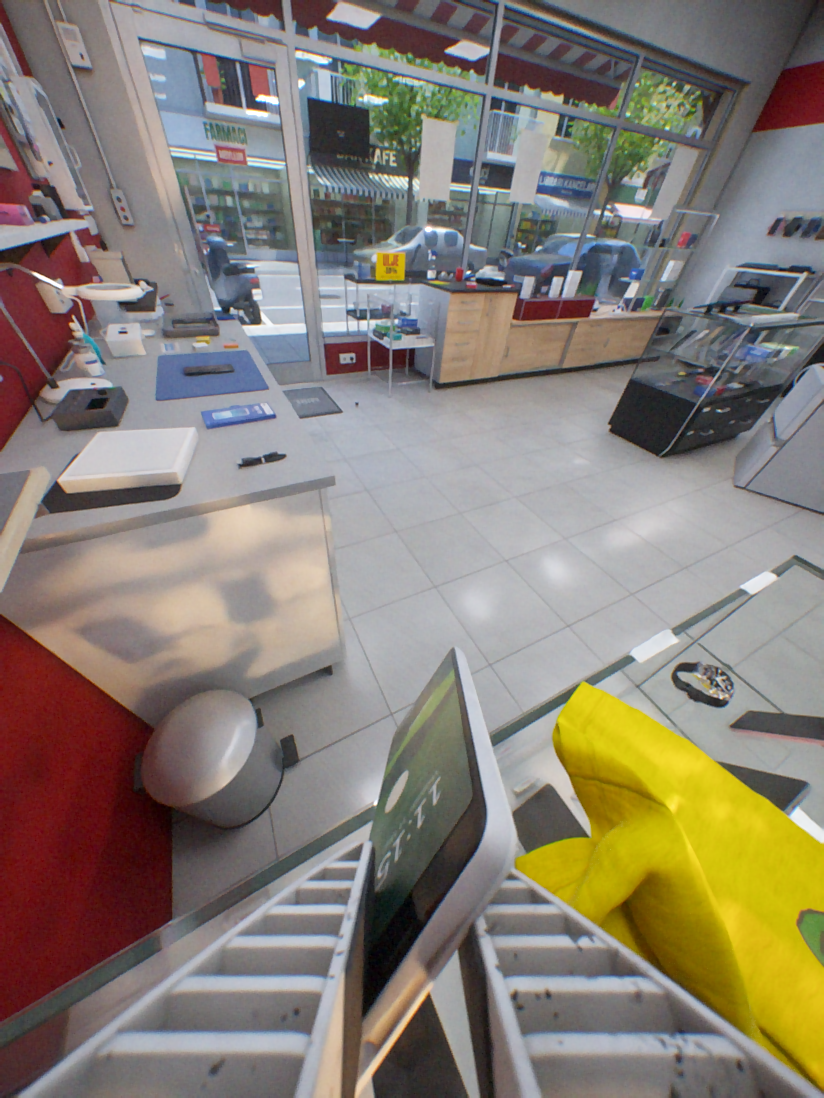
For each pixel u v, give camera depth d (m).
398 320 3.443
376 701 1.267
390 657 1.398
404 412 3.224
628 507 2.272
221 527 0.703
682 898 0.212
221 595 0.821
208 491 0.677
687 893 0.212
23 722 0.600
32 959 0.499
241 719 0.842
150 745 0.799
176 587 0.749
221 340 1.467
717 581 1.814
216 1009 0.053
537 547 1.935
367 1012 0.070
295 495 0.733
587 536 2.029
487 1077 0.053
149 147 2.284
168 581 0.730
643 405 2.810
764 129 3.958
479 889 0.068
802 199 3.851
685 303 5.003
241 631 0.936
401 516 2.076
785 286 4.125
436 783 0.104
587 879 0.234
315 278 3.131
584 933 0.066
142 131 2.234
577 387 4.019
